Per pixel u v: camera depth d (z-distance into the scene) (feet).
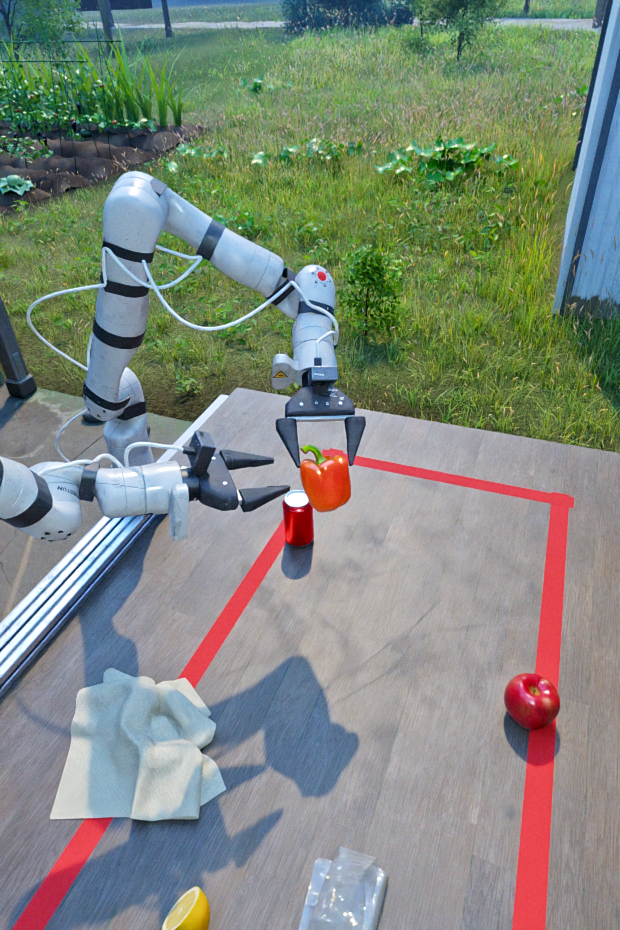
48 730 3.437
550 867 2.814
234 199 24.424
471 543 4.466
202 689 3.600
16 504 2.422
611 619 3.888
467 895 2.739
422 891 2.756
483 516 4.691
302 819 3.012
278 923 2.683
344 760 3.235
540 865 2.821
